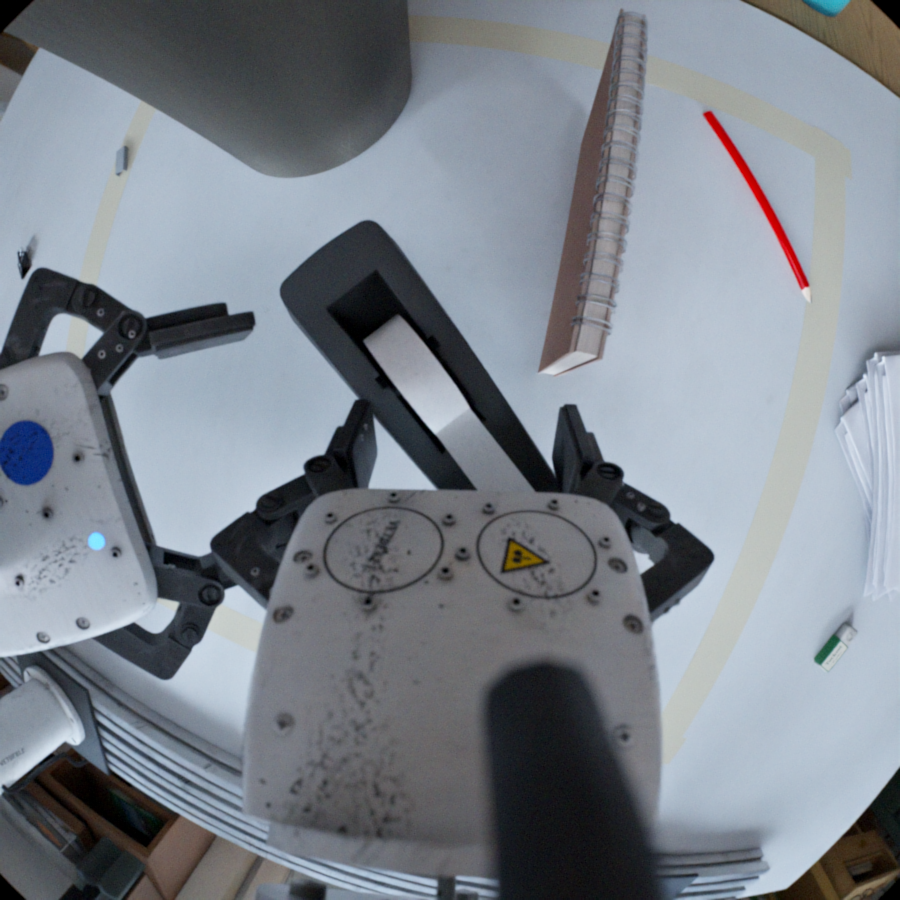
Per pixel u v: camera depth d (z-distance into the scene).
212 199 0.300
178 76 0.136
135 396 0.332
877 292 0.244
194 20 0.101
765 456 0.278
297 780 0.062
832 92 0.216
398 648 0.084
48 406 0.099
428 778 0.062
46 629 0.099
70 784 0.703
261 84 0.163
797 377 0.266
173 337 0.127
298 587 0.099
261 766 0.064
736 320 0.268
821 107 0.223
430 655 0.082
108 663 0.387
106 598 0.114
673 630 0.303
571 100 0.258
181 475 0.335
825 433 0.268
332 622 0.090
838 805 0.308
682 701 0.310
